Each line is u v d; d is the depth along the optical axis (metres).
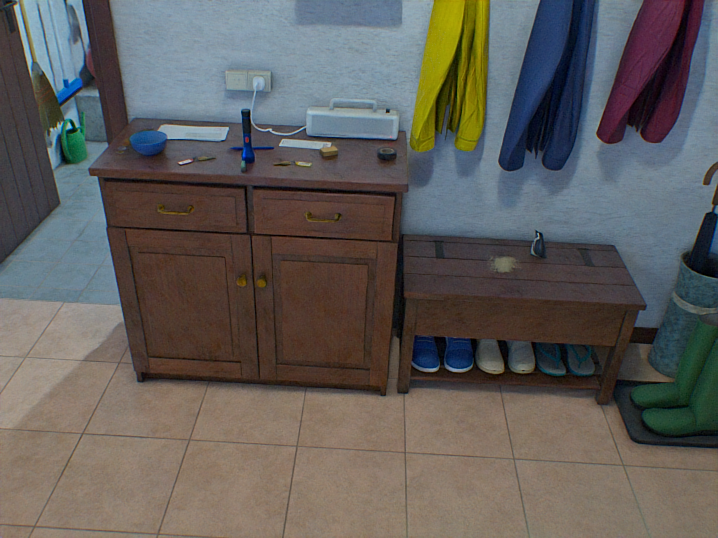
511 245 2.410
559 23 1.871
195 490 2.023
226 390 2.388
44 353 2.520
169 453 2.139
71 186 3.685
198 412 2.293
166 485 2.034
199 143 2.099
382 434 2.239
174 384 2.404
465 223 2.441
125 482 2.038
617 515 2.002
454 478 2.096
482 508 2.005
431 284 2.179
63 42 3.889
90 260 3.067
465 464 2.144
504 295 2.141
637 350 2.661
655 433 2.273
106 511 1.950
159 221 2.007
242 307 2.175
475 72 2.051
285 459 2.135
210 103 2.233
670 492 2.080
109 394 2.351
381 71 2.149
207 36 2.112
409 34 2.081
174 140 2.111
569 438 2.254
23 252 3.104
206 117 2.261
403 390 2.397
